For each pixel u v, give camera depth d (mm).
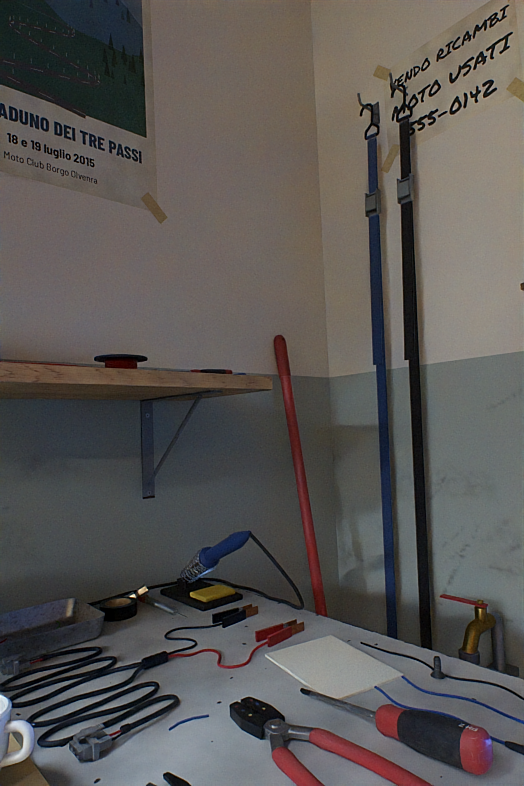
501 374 985
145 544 942
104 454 905
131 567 921
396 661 608
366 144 1236
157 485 968
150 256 999
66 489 858
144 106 1015
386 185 1190
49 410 850
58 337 870
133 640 702
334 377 1295
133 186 984
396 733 448
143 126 1010
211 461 1052
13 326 824
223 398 1085
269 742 460
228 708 519
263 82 1242
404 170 1112
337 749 434
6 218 831
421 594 1063
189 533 1005
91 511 882
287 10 1321
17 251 838
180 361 1023
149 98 1024
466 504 1032
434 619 1078
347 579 1251
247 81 1207
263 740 463
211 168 1115
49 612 778
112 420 920
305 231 1296
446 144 1080
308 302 1282
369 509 1207
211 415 1062
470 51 1042
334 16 1320
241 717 481
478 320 1021
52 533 837
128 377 674
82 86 932
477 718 484
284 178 1262
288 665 598
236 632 715
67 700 539
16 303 830
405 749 442
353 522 1241
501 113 995
